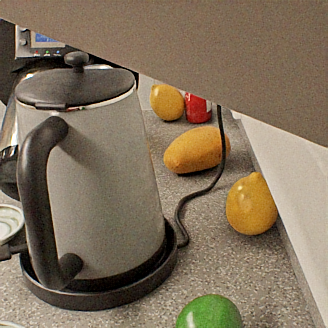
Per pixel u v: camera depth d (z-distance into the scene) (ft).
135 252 1.706
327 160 1.023
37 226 1.377
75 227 1.615
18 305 1.750
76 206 1.588
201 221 2.139
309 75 0.522
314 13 0.493
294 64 0.516
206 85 0.526
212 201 2.277
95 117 1.506
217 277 1.812
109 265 1.674
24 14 0.492
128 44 0.506
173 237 1.927
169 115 3.073
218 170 2.537
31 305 1.745
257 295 1.716
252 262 1.874
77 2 0.487
